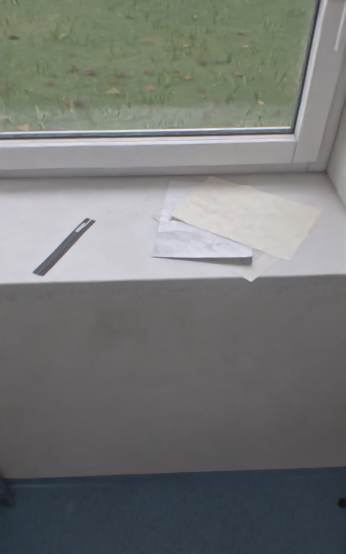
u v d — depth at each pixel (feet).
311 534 5.011
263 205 3.396
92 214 3.326
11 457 4.852
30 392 3.901
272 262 2.934
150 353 3.549
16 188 3.577
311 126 3.366
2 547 4.921
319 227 3.203
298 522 5.103
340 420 4.486
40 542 4.959
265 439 4.747
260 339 3.462
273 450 4.954
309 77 3.131
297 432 4.650
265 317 3.268
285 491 5.350
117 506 5.234
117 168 3.645
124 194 3.517
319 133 3.410
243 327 3.346
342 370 3.818
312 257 2.971
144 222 3.255
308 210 3.348
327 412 4.355
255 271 2.873
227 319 3.270
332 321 3.326
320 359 3.687
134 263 2.935
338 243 3.074
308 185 3.596
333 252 3.007
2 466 5.018
